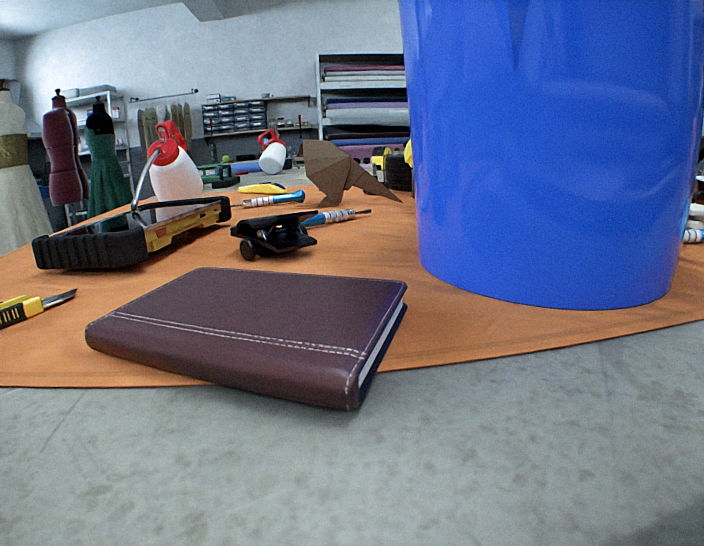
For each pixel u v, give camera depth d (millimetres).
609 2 151
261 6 3968
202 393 161
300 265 326
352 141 4148
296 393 144
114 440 129
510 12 171
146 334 173
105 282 307
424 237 290
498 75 192
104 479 110
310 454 126
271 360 150
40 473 108
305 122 4321
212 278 248
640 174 181
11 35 3415
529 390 152
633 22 152
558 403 141
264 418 145
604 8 153
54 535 86
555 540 85
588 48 163
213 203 462
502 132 202
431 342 194
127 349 172
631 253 198
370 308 193
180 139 726
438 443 128
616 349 174
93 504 99
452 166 236
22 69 3766
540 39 172
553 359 172
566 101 178
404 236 406
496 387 156
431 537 92
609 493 96
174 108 4084
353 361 149
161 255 382
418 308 234
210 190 1024
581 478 104
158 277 313
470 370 170
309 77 4301
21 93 3861
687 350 163
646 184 183
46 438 126
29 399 149
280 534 95
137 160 4361
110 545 86
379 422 141
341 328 174
